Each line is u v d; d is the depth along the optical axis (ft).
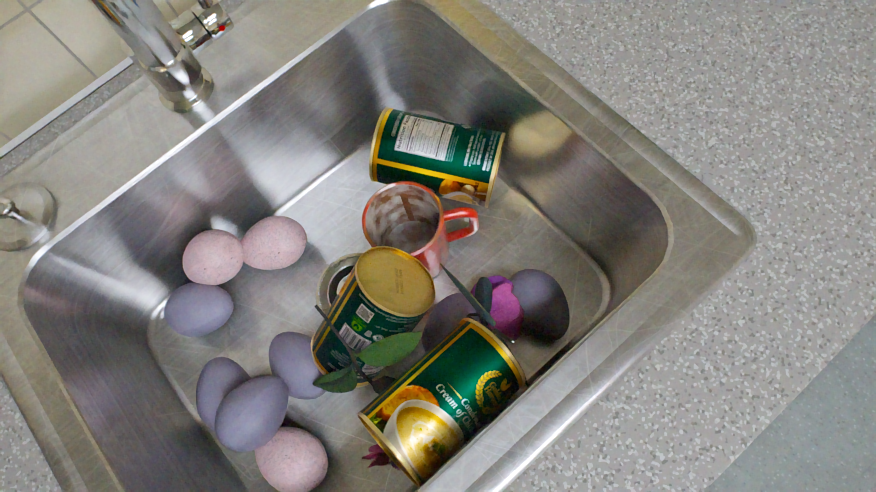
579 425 1.402
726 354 1.424
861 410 4.056
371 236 1.981
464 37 1.837
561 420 1.397
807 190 1.547
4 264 1.711
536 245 2.160
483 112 2.066
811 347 1.409
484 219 2.218
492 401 1.606
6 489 1.487
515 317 1.898
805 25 1.725
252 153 2.017
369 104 2.249
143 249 1.985
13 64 1.698
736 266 1.490
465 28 1.837
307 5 1.937
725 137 1.625
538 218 2.197
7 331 1.634
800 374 1.390
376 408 1.567
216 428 1.767
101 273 1.931
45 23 1.678
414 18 1.975
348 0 1.926
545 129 1.801
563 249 2.144
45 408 1.544
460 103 2.170
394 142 1.905
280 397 1.833
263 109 1.914
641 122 1.668
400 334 1.724
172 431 1.874
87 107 1.893
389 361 1.770
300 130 2.096
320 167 2.314
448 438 1.546
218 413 1.777
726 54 1.717
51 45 1.733
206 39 1.715
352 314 1.725
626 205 1.710
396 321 1.691
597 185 1.768
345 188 2.325
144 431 1.734
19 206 1.742
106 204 1.759
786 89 1.657
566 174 1.877
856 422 4.033
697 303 1.467
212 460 1.955
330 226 2.274
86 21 1.753
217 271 2.023
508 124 1.974
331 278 2.197
